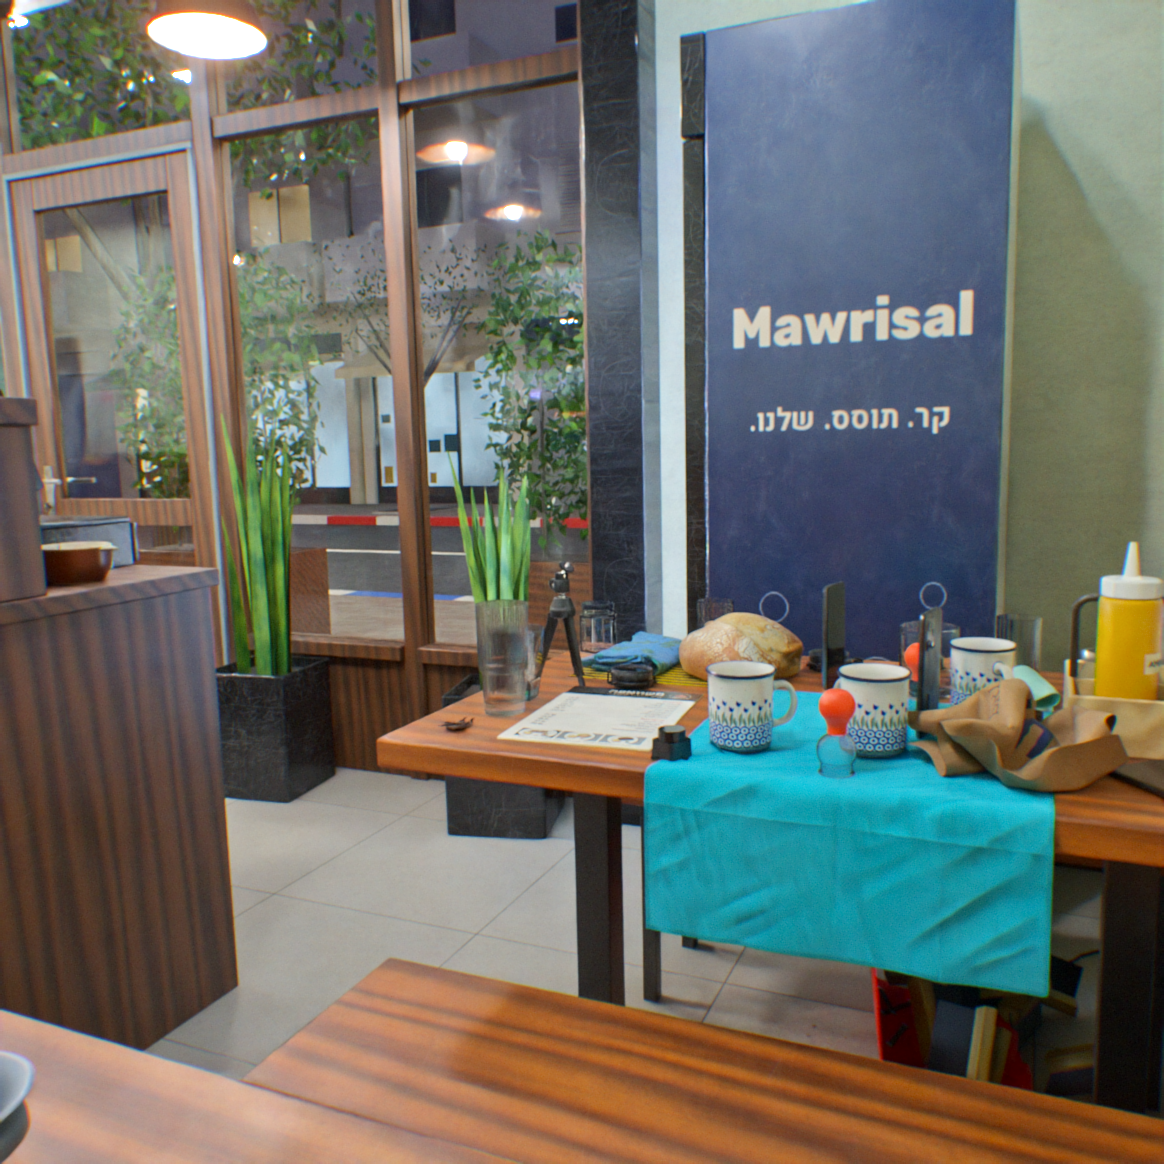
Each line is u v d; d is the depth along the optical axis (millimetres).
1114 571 2568
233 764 3347
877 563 2134
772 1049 1153
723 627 1639
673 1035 1185
